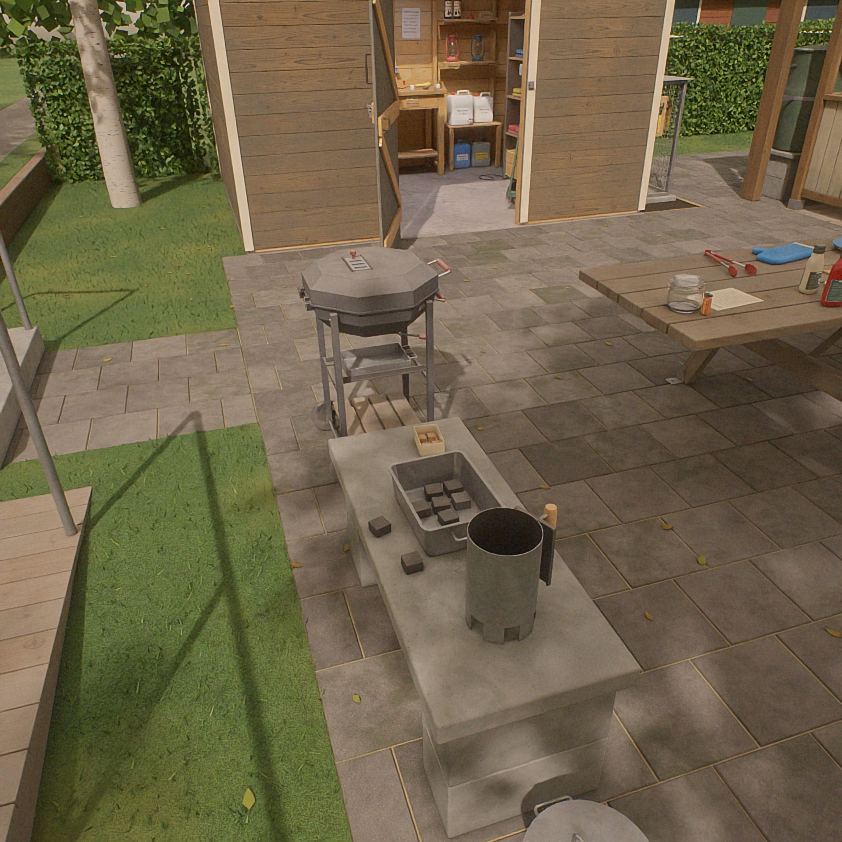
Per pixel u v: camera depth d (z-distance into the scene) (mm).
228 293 4713
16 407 3278
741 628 2113
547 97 5625
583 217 6261
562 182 6024
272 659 2042
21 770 1605
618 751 1771
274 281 4940
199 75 7972
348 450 2163
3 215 5880
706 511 2606
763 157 6506
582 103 5738
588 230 5932
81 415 3319
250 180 5251
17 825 1547
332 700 1917
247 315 4392
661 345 3890
